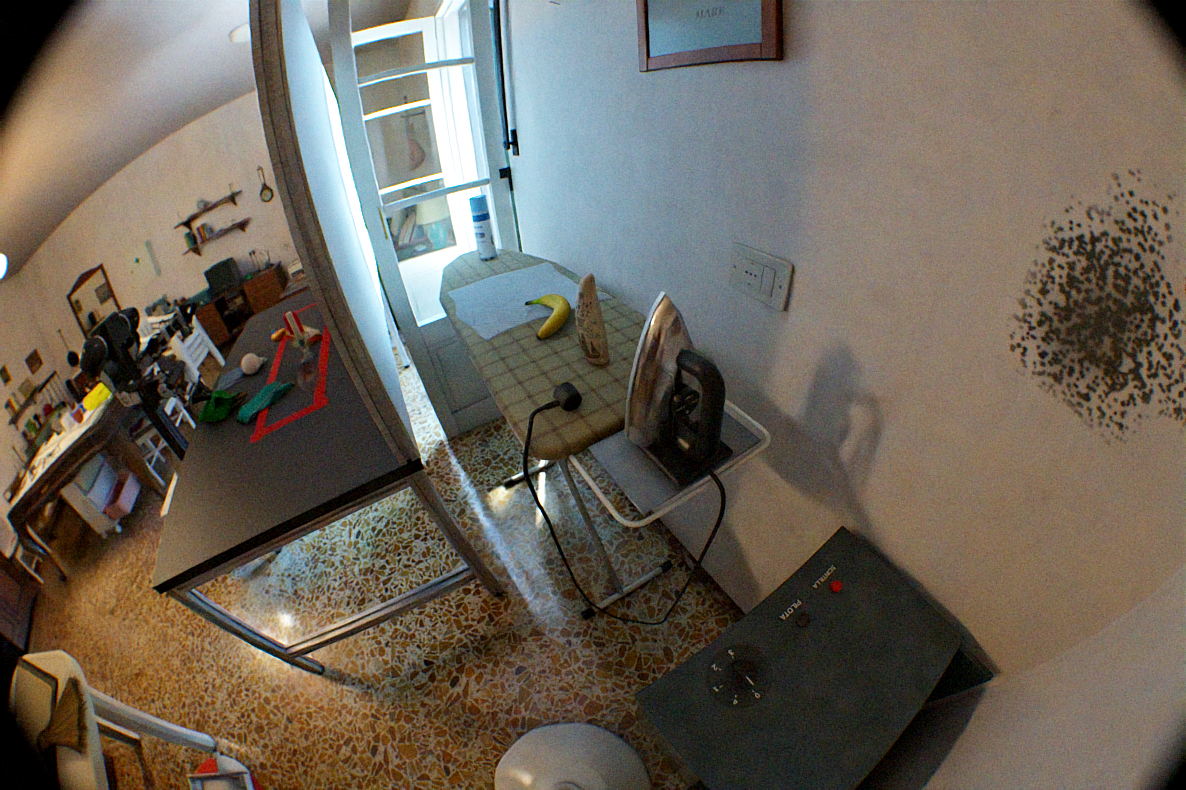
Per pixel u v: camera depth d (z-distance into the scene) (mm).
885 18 196
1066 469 223
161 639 727
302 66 344
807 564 508
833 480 579
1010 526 302
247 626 647
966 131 208
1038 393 245
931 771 266
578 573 1251
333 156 736
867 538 543
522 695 924
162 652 682
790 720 339
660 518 1314
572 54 650
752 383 674
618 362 665
